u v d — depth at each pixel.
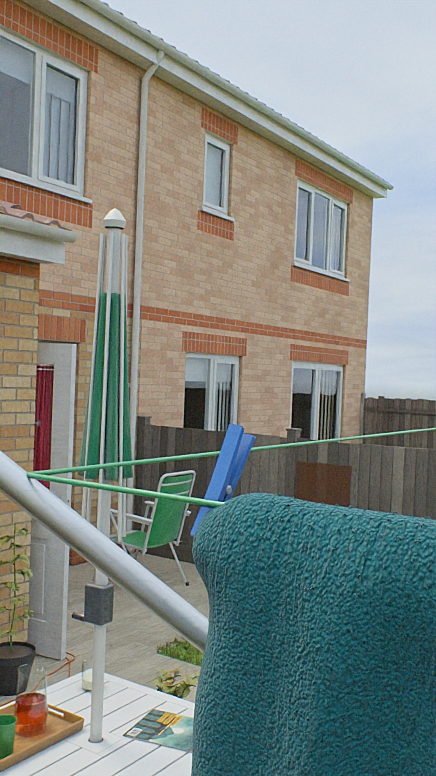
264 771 0.402
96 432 2.230
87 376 7.169
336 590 0.375
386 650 0.367
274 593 0.398
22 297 4.541
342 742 0.370
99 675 2.283
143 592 0.542
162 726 2.400
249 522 0.413
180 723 2.425
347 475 6.473
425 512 6.093
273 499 0.415
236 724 0.412
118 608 5.887
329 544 0.386
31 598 4.873
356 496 6.428
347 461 6.475
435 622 0.352
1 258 4.398
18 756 2.143
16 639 4.623
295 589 0.391
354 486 6.442
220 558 0.419
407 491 6.184
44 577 4.837
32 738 2.282
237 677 0.411
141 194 7.582
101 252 2.250
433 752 0.356
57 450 4.775
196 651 5.030
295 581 0.392
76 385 7.079
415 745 0.364
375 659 0.368
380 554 0.370
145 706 2.547
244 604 0.408
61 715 2.425
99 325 2.237
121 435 2.248
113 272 2.256
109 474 2.218
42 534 4.827
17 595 4.618
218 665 0.419
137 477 7.813
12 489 0.523
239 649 0.411
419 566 0.359
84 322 7.101
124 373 2.268
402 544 0.367
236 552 0.413
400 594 0.361
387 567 0.366
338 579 0.376
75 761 2.171
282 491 6.836
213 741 0.419
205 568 0.432
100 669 2.283
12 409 4.516
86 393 7.166
